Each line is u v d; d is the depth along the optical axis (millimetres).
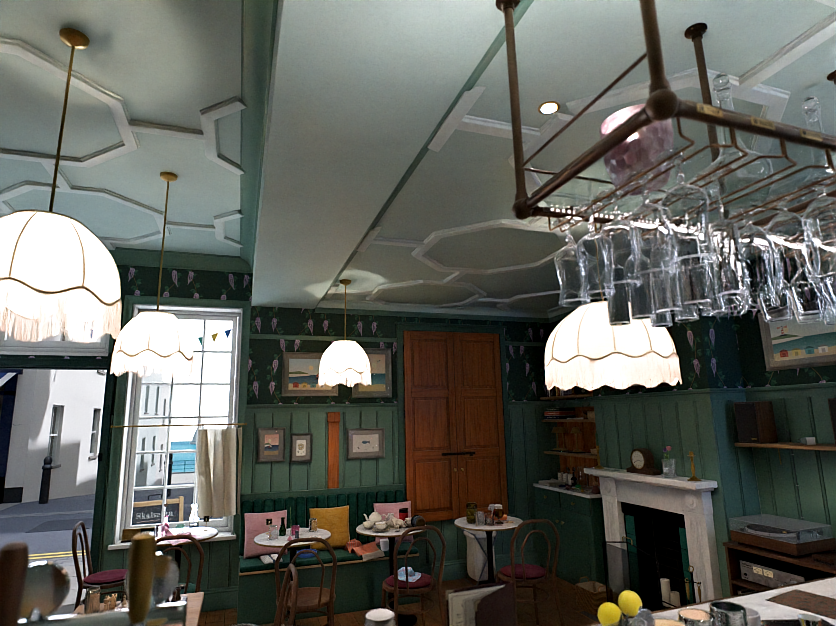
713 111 874
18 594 626
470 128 2151
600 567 4610
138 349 2900
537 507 5524
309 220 2942
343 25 1482
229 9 2000
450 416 5525
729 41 1699
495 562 5384
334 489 4959
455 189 2788
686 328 3851
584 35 1664
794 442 3387
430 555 5197
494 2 1410
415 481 5275
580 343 2590
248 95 2512
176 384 4916
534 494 5702
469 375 5696
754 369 3682
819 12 1575
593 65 1810
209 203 3796
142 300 4779
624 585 3925
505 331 5987
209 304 4968
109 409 4506
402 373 5448
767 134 928
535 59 1774
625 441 4410
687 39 1688
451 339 5706
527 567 3945
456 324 5747
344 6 1412
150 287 4837
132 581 664
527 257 4026
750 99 1980
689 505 3645
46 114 2646
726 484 3525
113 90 2471
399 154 2225
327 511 4763
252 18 2024
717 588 3453
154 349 2922
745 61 1798
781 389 3463
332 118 1945
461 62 1650
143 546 673
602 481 4540
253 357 5017
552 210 1285
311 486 4957
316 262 3736
